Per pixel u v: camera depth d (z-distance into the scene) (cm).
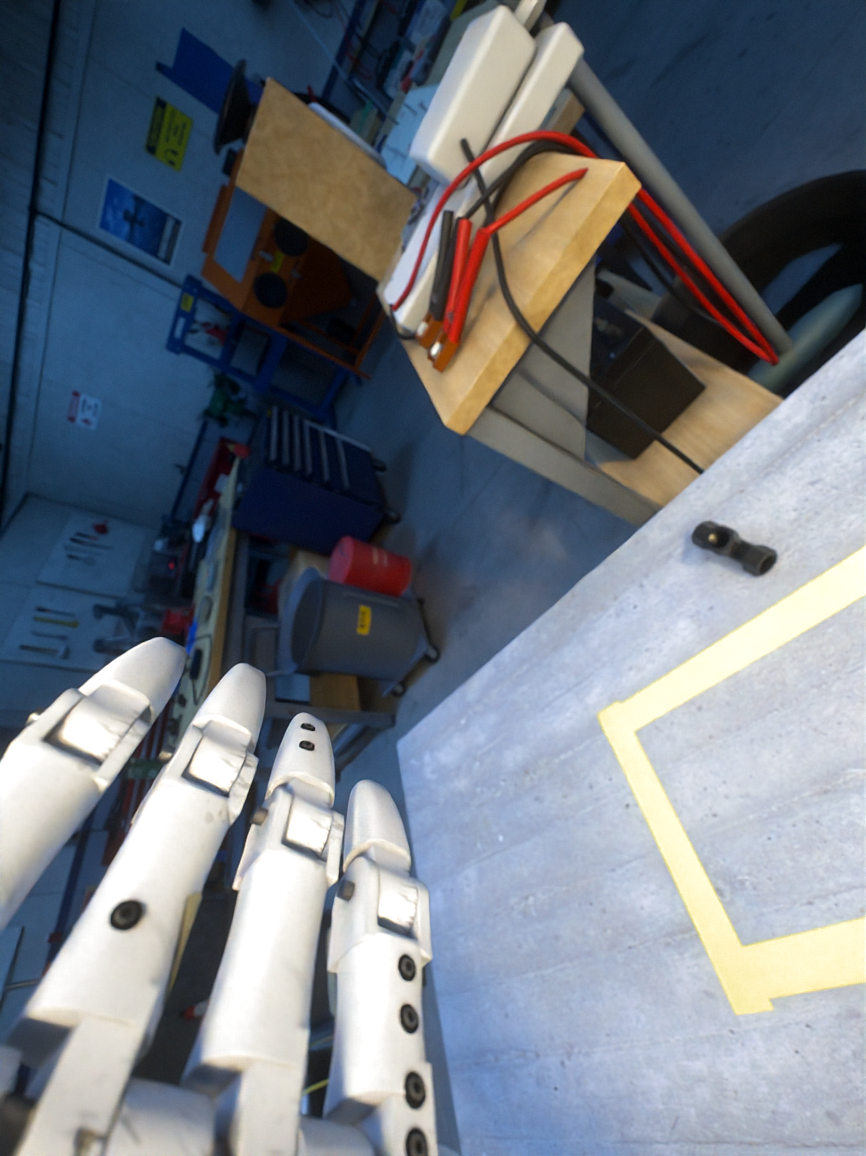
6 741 305.2
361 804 10.3
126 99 306.8
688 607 53.1
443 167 54.2
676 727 50.6
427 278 60.8
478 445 233.4
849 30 129.2
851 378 45.6
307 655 181.7
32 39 280.2
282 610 289.5
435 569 235.4
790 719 42.5
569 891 55.5
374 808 10.1
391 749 224.3
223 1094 5.3
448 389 54.3
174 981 142.7
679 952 44.6
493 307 50.7
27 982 128.1
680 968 44.1
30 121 302.2
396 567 249.5
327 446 280.7
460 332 52.4
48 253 351.3
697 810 46.7
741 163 148.2
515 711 70.5
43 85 294.3
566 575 163.3
